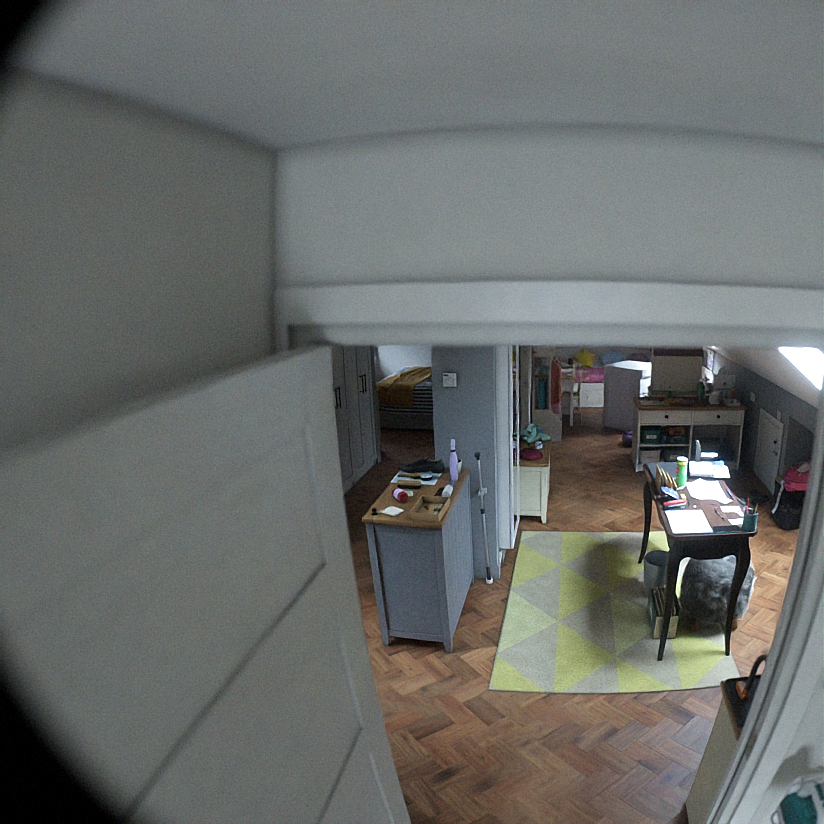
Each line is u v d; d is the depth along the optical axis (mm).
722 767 1360
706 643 2823
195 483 517
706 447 5827
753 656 2636
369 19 406
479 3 392
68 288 422
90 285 458
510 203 846
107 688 320
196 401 526
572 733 2192
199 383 564
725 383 5955
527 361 6580
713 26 409
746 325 829
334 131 784
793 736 970
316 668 784
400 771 1907
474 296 863
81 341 449
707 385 6021
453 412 3536
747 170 798
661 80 577
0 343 327
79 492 336
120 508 389
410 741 2115
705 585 2885
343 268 889
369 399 5899
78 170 410
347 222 875
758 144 788
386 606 2848
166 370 610
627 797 1743
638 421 5759
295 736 664
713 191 811
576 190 833
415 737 2146
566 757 2028
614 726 2222
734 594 2674
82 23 262
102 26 282
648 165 814
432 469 3410
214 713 472
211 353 718
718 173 804
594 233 842
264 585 658
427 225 864
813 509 934
